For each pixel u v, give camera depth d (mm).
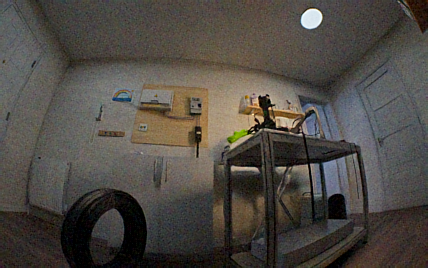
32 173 1090
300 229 919
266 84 2197
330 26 1338
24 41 777
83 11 1144
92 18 1277
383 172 1291
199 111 1753
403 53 829
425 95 622
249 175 1653
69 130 1461
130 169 1120
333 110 2339
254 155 1085
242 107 1959
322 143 772
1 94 650
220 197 1520
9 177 788
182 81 1953
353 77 1851
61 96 1582
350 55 1664
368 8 861
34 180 1070
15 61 745
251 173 1665
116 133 1553
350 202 1721
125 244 752
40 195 1042
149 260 918
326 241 652
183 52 1999
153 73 1931
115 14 1317
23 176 1024
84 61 1842
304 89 2350
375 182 1400
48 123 1421
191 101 1769
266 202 570
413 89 797
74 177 1302
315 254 604
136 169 1129
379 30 1044
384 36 1061
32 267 287
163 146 1612
